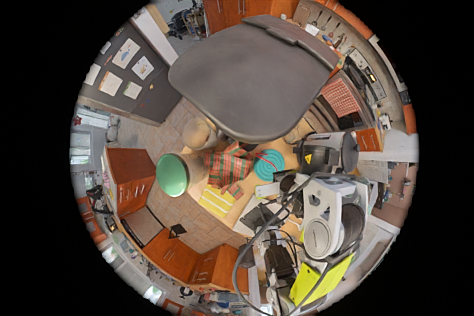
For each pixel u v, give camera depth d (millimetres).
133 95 509
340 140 187
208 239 1303
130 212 768
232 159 316
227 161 323
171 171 228
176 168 228
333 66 68
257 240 257
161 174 228
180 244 1162
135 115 694
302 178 114
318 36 403
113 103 302
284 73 79
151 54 357
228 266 831
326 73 79
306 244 63
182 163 229
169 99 1061
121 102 402
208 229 1305
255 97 79
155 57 425
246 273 811
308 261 53
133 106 592
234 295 339
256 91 79
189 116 1317
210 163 323
